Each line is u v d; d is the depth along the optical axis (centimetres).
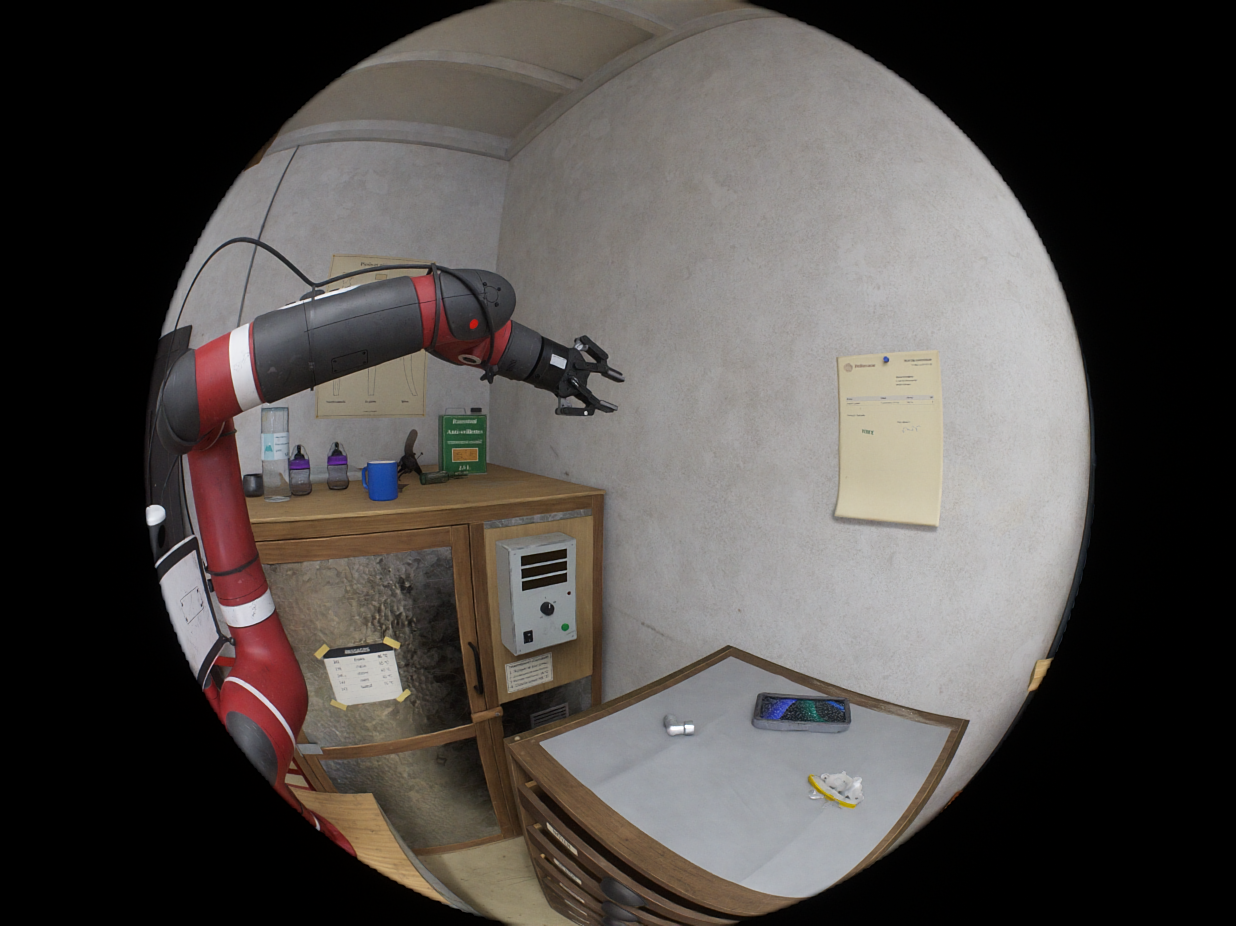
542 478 148.5
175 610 21.5
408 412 174.6
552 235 152.2
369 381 162.0
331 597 82.0
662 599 115.5
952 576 58.3
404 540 93.0
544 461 160.0
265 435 83.4
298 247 130.6
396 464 101.8
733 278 92.8
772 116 76.6
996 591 50.5
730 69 81.5
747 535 94.0
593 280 133.2
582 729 65.8
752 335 90.4
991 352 51.0
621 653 130.3
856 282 70.4
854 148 63.3
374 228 151.9
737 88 81.8
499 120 164.0
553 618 110.3
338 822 39.2
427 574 97.3
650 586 119.0
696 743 61.7
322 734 76.6
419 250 167.4
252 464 131.0
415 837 89.7
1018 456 48.2
